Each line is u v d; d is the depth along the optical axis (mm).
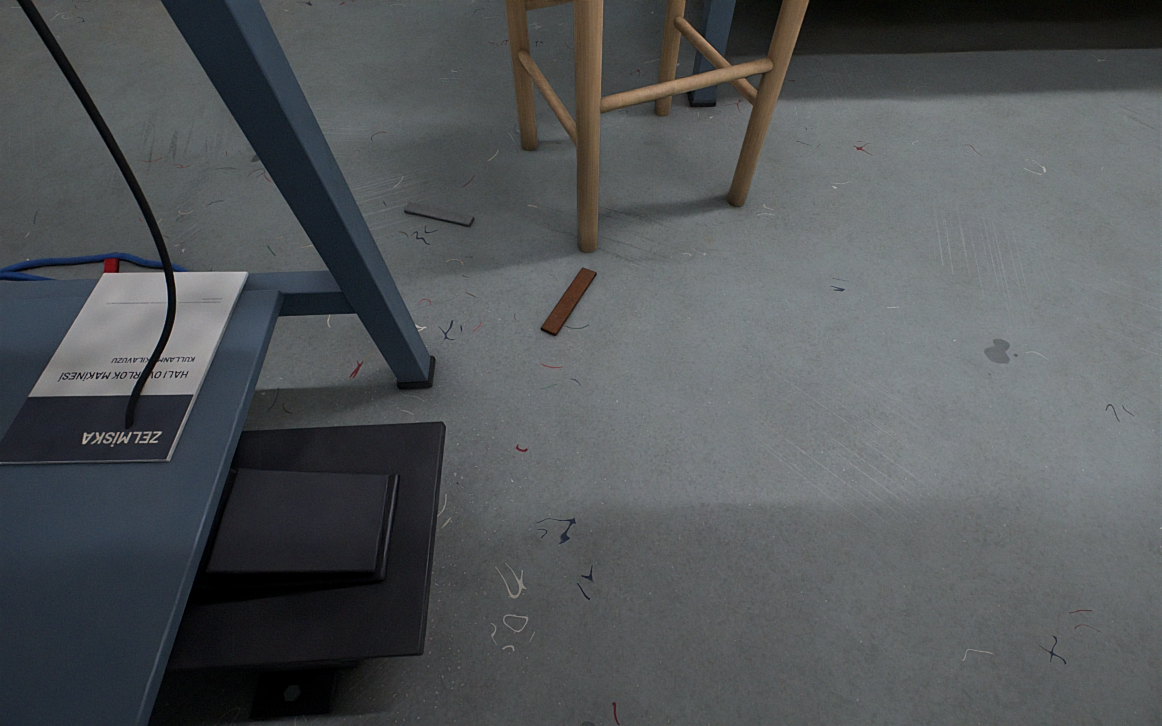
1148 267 851
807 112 1063
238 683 537
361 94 1079
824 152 996
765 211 910
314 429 544
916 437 689
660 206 914
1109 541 621
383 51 1165
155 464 437
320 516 461
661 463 666
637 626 569
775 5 1294
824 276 834
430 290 810
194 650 438
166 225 877
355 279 531
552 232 878
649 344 762
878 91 1104
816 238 877
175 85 1088
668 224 891
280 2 1275
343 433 542
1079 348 766
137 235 864
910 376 738
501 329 773
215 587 453
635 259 848
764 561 605
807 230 887
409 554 480
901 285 825
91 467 435
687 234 879
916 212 913
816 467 666
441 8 1268
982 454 678
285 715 519
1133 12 1294
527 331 771
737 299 807
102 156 968
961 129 1038
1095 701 537
